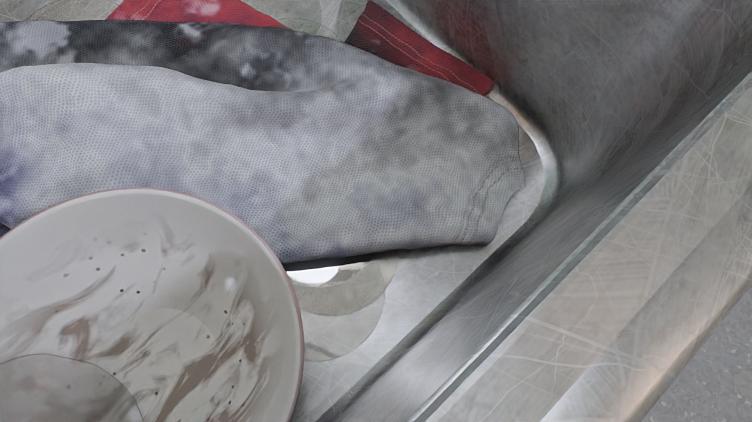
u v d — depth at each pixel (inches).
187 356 11.53
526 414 5.46
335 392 11.86
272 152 12.89
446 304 12.67
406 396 6.75
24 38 13.87
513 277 8.46
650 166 7.13
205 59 13.97
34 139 11.83
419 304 12.67
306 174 13.09
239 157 12.84
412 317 12.55
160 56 13.94
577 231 7.29
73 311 11.09
